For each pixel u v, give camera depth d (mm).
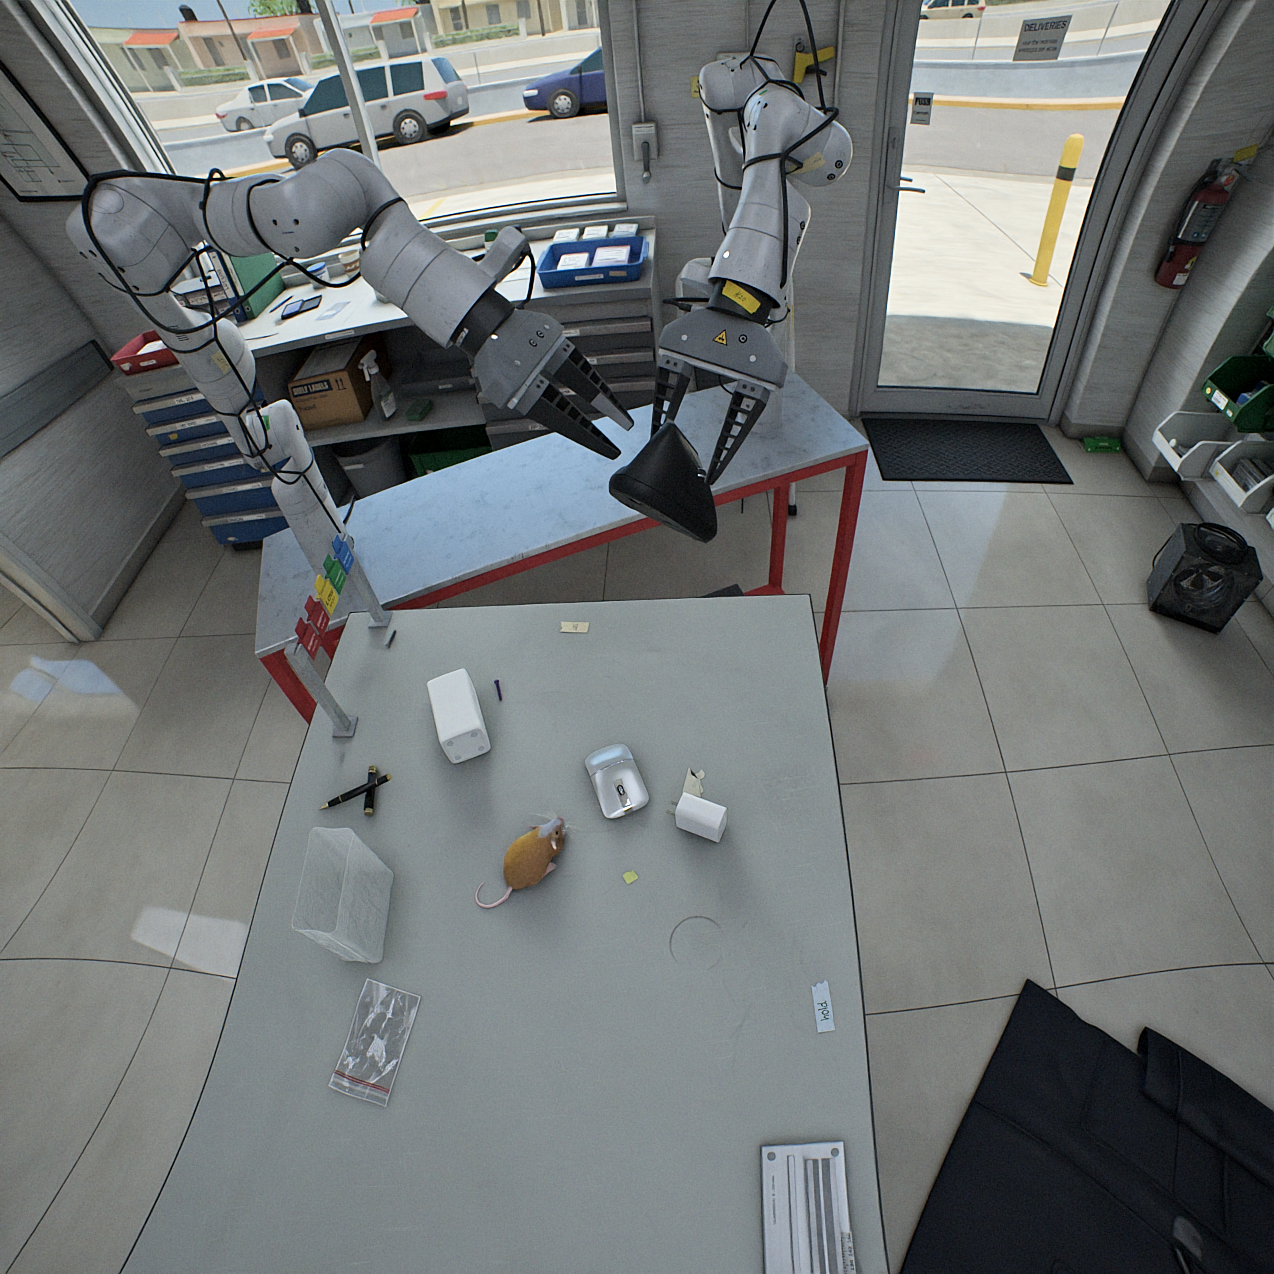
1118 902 1498
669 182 2077
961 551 2345
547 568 2418
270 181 464
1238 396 1946
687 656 960
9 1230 1220
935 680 2002
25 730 2095
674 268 2328
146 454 2674
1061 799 1708
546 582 2374
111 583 2477
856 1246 499
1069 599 2168
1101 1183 1115
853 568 2321
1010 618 2133
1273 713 1793
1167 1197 1097
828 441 1308
